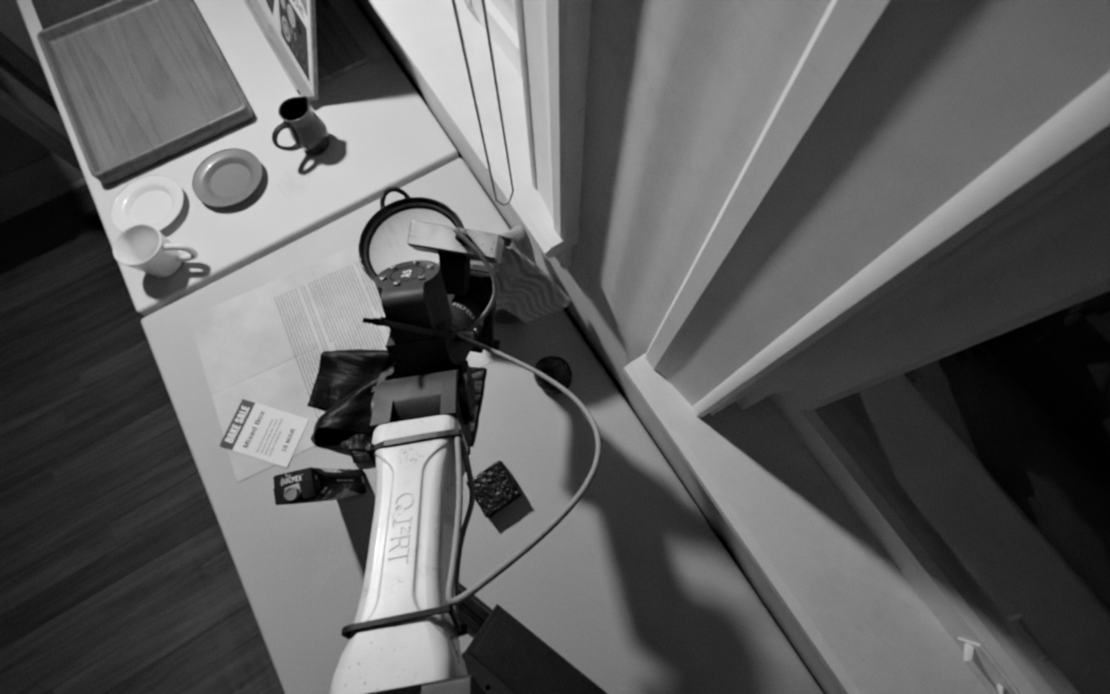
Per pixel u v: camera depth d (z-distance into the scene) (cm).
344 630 27.8
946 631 44.5
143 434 151.0
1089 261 20.5
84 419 152.6
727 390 40.6
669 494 73.2
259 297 83.4
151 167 91.7
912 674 43.5
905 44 15.1
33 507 144.8
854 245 21.4
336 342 80.8
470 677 25.4
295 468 74.9
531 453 75.2
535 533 71.8
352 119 94.6
